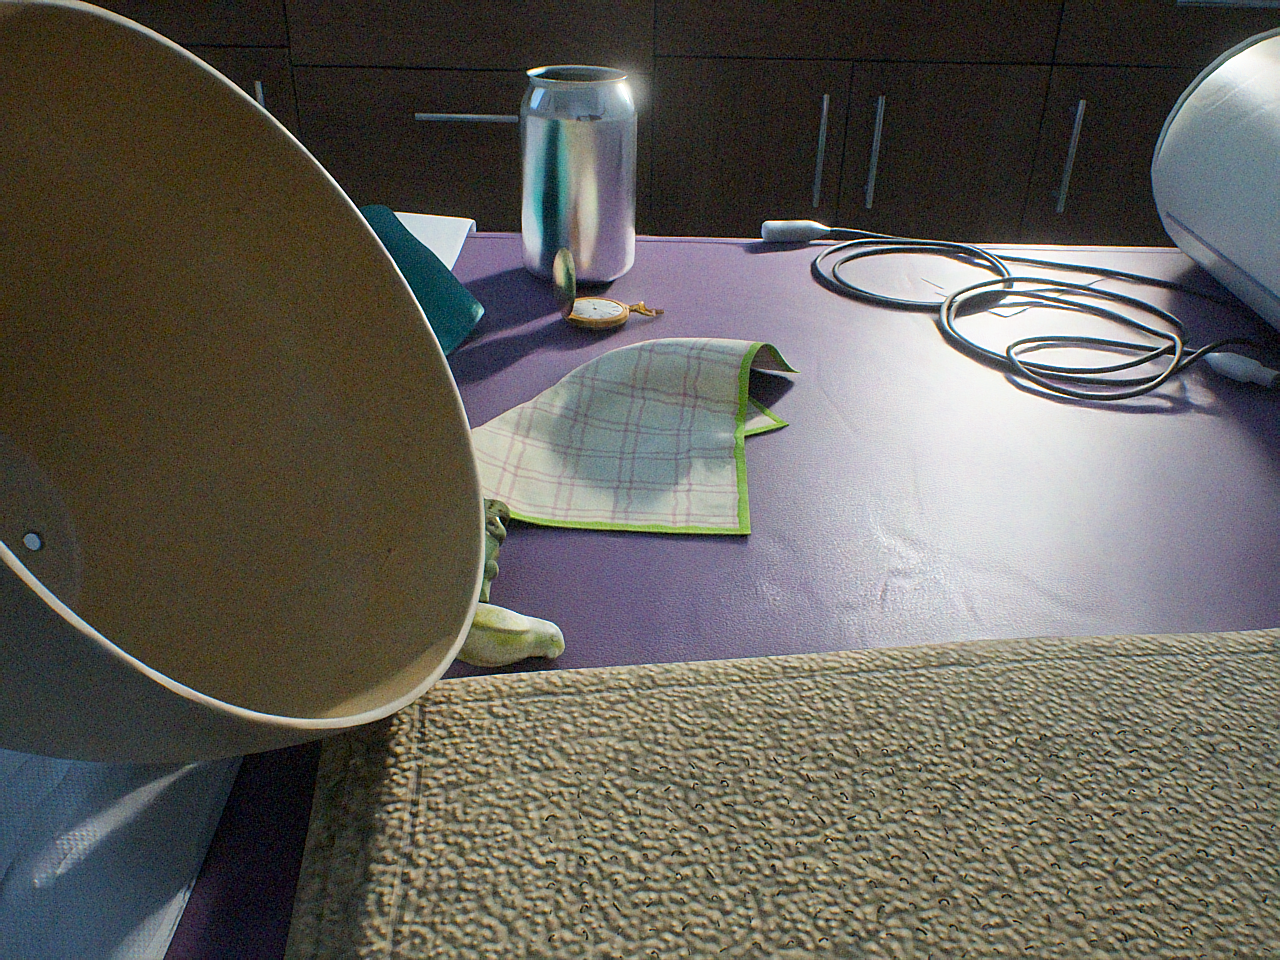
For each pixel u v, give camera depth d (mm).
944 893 257
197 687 305
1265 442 489
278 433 352
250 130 312
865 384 534
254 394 351
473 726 299
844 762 292
